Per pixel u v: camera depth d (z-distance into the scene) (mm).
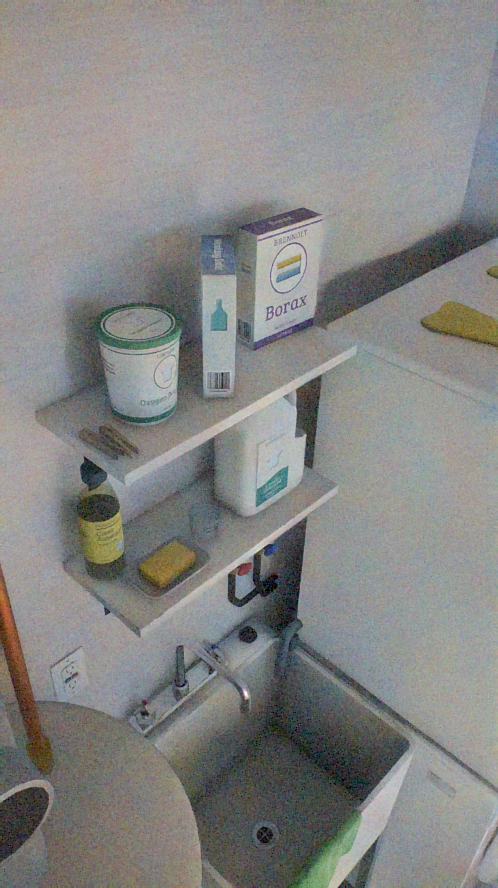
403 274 1625
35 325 970
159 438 987
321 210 1309
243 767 1845
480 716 1412
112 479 1216
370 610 1511
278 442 1256
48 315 978
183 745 1624
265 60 1060
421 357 1173
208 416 1031
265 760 1861
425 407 1185
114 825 972
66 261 961
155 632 1524
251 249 1086
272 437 1235
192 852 953
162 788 1014
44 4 795
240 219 1167
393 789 1566
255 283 1110
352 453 1349
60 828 966
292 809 1764
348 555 1484
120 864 933
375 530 1395
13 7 773
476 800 1533
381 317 1280
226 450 1247
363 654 1593
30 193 881
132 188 987
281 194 1212
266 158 1149
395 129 1365
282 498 1353
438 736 1531
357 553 1462
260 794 1791
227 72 1019
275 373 1127
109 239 996
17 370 980
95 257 992
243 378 1114
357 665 1627
